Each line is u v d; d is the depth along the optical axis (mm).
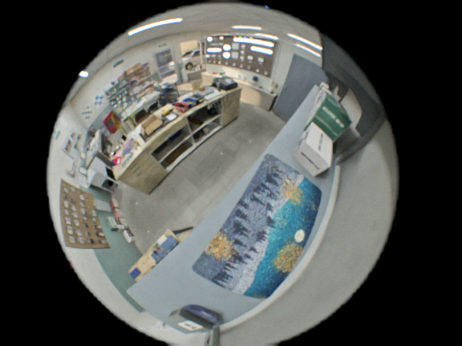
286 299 93
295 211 196
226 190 1914
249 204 203
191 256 166
